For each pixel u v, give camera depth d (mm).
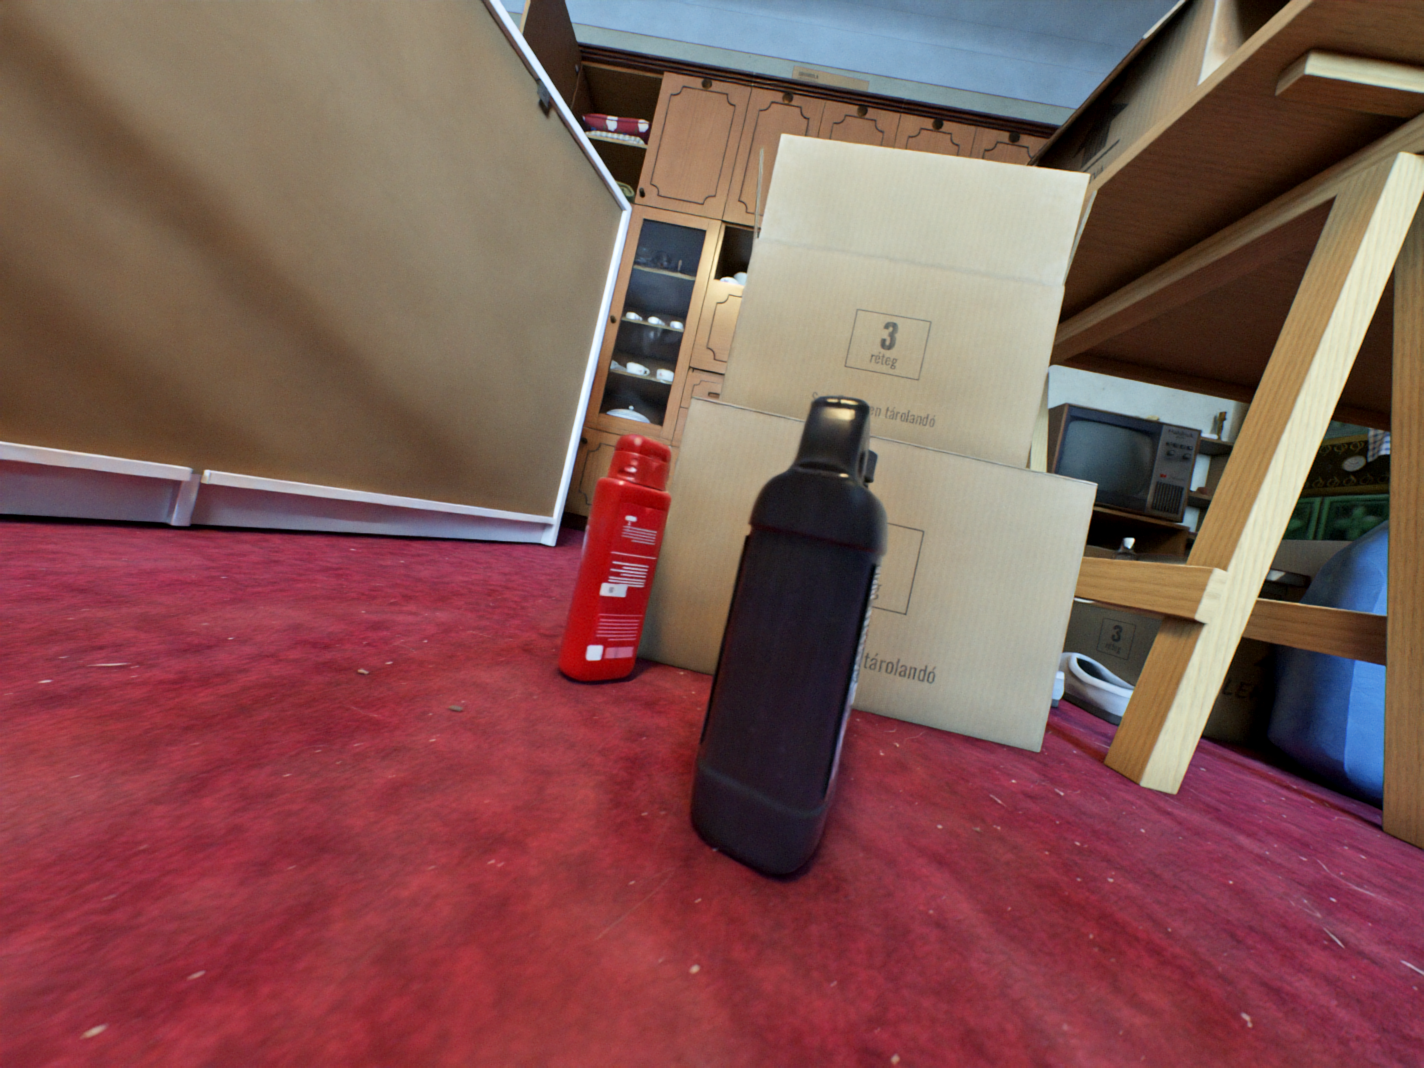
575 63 1963
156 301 484
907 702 441
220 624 320
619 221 1178
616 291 1973
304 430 632
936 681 439
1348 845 383
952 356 493
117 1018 107
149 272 476
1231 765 552
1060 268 488
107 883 135
